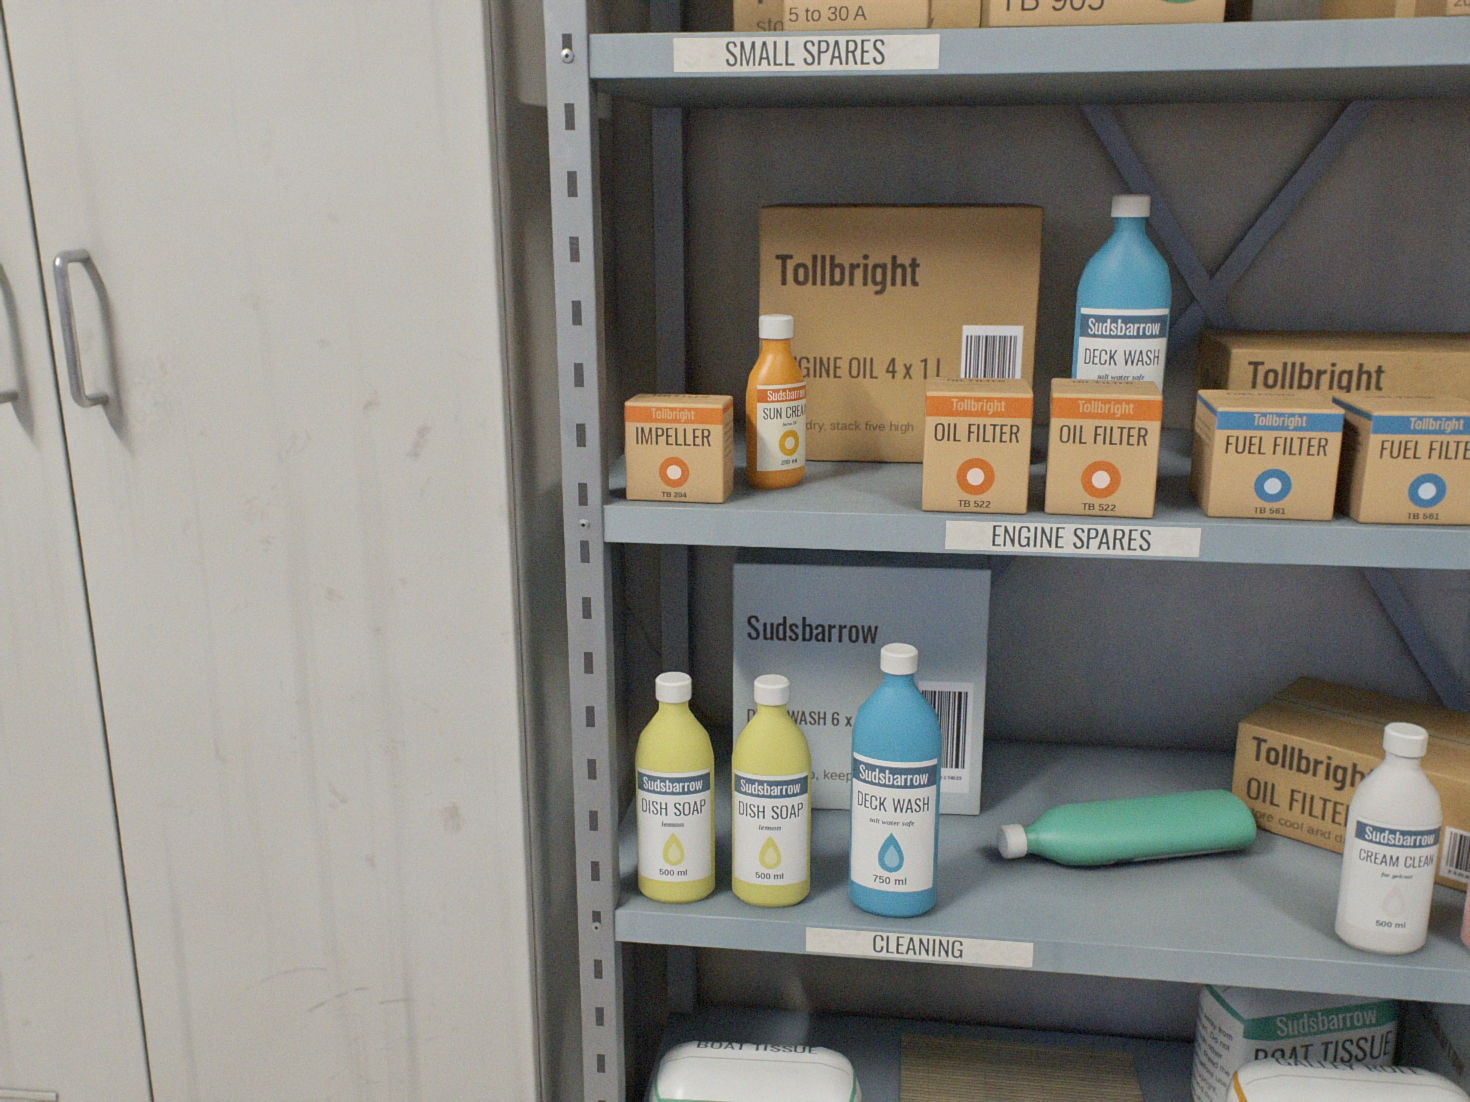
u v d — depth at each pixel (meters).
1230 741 1.586
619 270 1.530
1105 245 1.165
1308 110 1.398
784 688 1.182
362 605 1.193
